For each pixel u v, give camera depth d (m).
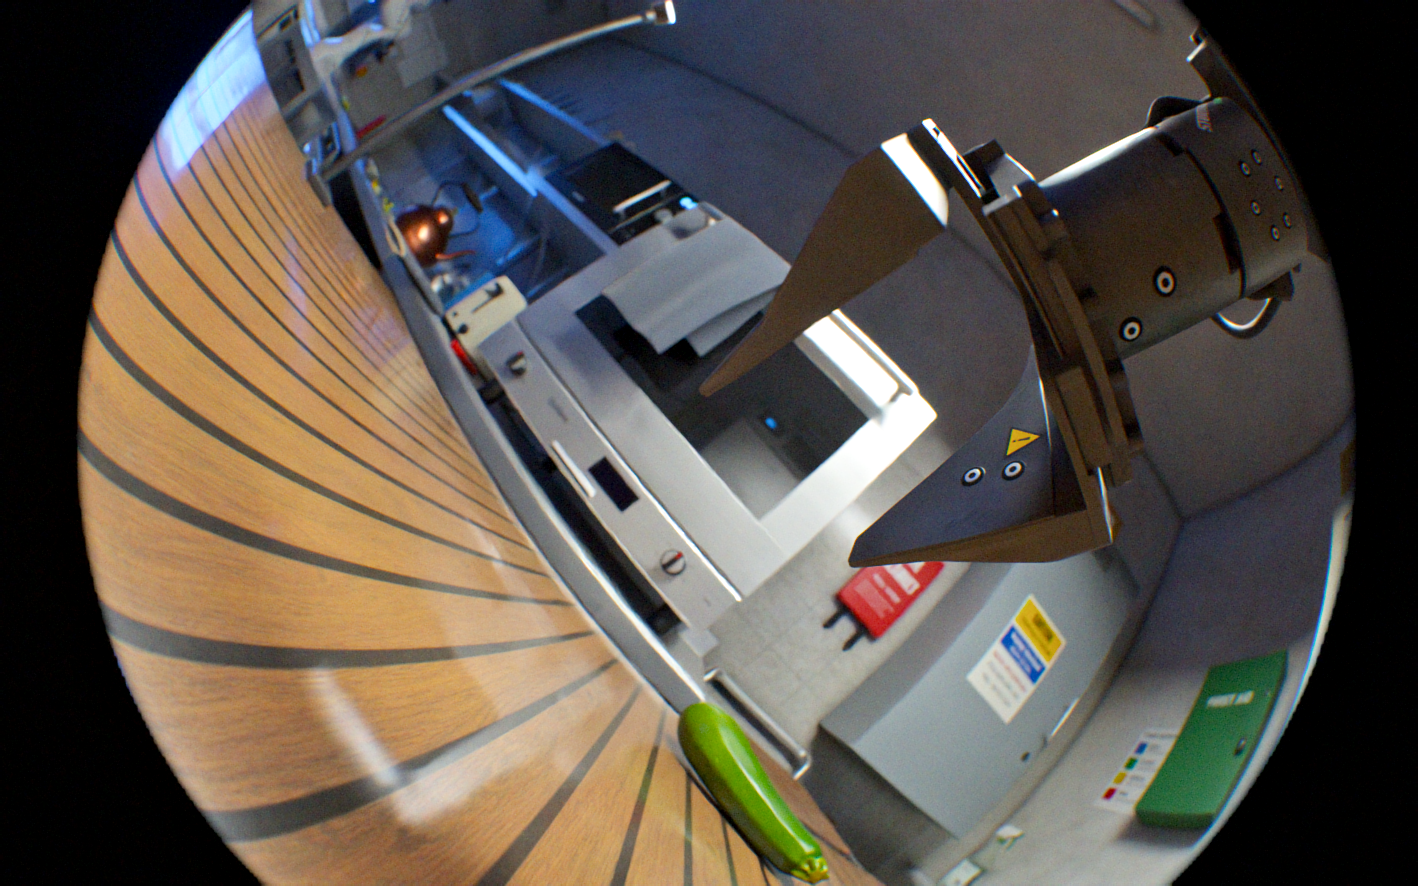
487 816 0.091
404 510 0.219
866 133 1.758
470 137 1.615
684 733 0.331
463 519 0.321
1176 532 1.350
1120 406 0.091
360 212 1.327
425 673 0.130
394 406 0.319
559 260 1.621
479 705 0.147
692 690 0.585
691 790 0.271
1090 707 1.112
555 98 2.062
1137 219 0.070
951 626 1.039
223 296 0.102
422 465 0.305
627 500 0.701
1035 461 0.124
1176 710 0.683
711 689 1.170
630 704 0.348
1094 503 0.095
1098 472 0.107
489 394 0.820
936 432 1.452
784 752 1.108
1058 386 0.086
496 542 0.368
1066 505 0.104
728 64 1.994
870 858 0.960
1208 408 1.044
